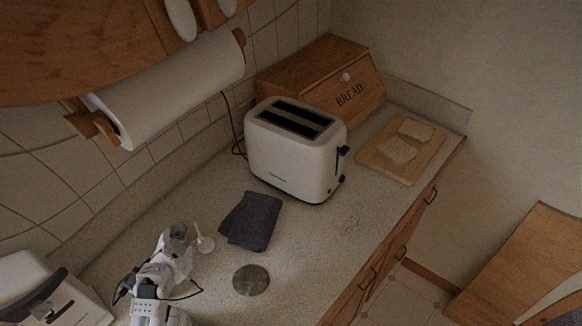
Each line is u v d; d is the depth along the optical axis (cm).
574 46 77.0
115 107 42.3
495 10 78.6
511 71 81.9
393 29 90.1
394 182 89.9
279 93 83.1
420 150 93.8
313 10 91.2
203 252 78.1
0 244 60.6
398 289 177.2
